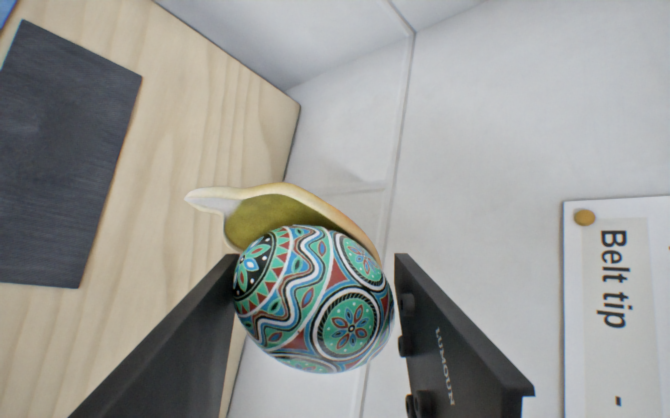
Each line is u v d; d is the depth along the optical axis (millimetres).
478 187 199
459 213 202
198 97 274
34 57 202
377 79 289
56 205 204
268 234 107
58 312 204
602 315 143
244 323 102
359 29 285
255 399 261
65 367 204
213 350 92
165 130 254
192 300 81
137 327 232
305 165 316
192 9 299
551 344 153
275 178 320
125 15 241
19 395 190
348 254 104
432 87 247
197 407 79
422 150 234
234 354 279
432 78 250
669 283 133
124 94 234
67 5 218
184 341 72
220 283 98
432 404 82
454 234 200
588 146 169
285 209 123
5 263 187
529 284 166
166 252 248
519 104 199
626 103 164
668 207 140
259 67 357
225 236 123
